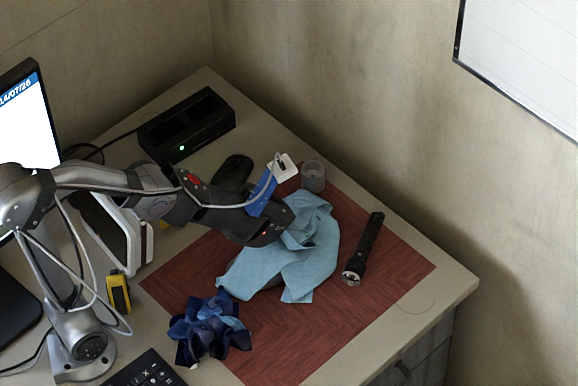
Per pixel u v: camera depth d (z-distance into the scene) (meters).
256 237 1.958
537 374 2.258
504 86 1.808
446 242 2.231
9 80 1.787
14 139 1.863
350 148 2.300
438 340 2.183
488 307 2.253
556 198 1.896
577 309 2.032
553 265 2.010
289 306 2.042
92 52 2.226
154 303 2.051
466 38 1.811
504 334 2.265
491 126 1.916
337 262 2.096
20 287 2.059
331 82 2.212
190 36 2.412
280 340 2.001
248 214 1.909
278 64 2.324
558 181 1.867
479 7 1.746
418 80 1.996
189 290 2.065
